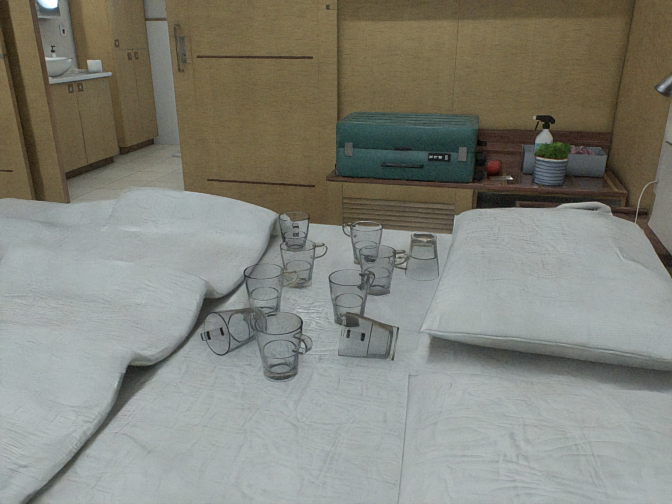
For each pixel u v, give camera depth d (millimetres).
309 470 788
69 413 854
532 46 2914
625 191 2528
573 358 994
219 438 850
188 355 1062
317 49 3133
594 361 984
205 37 3260
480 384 765
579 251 1154
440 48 3020
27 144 3844
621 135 2756
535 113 3018
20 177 3804
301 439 846
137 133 5843
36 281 1202
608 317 960
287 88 3247
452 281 1096
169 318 1117
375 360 1041
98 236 1513
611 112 2931
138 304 1140
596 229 1247
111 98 5548
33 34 3557
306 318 1191
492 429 661
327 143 3301
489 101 3052
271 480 771
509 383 757
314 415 897
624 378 985
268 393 951
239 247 1468
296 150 3360
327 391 955
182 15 3249
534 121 3033
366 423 878
